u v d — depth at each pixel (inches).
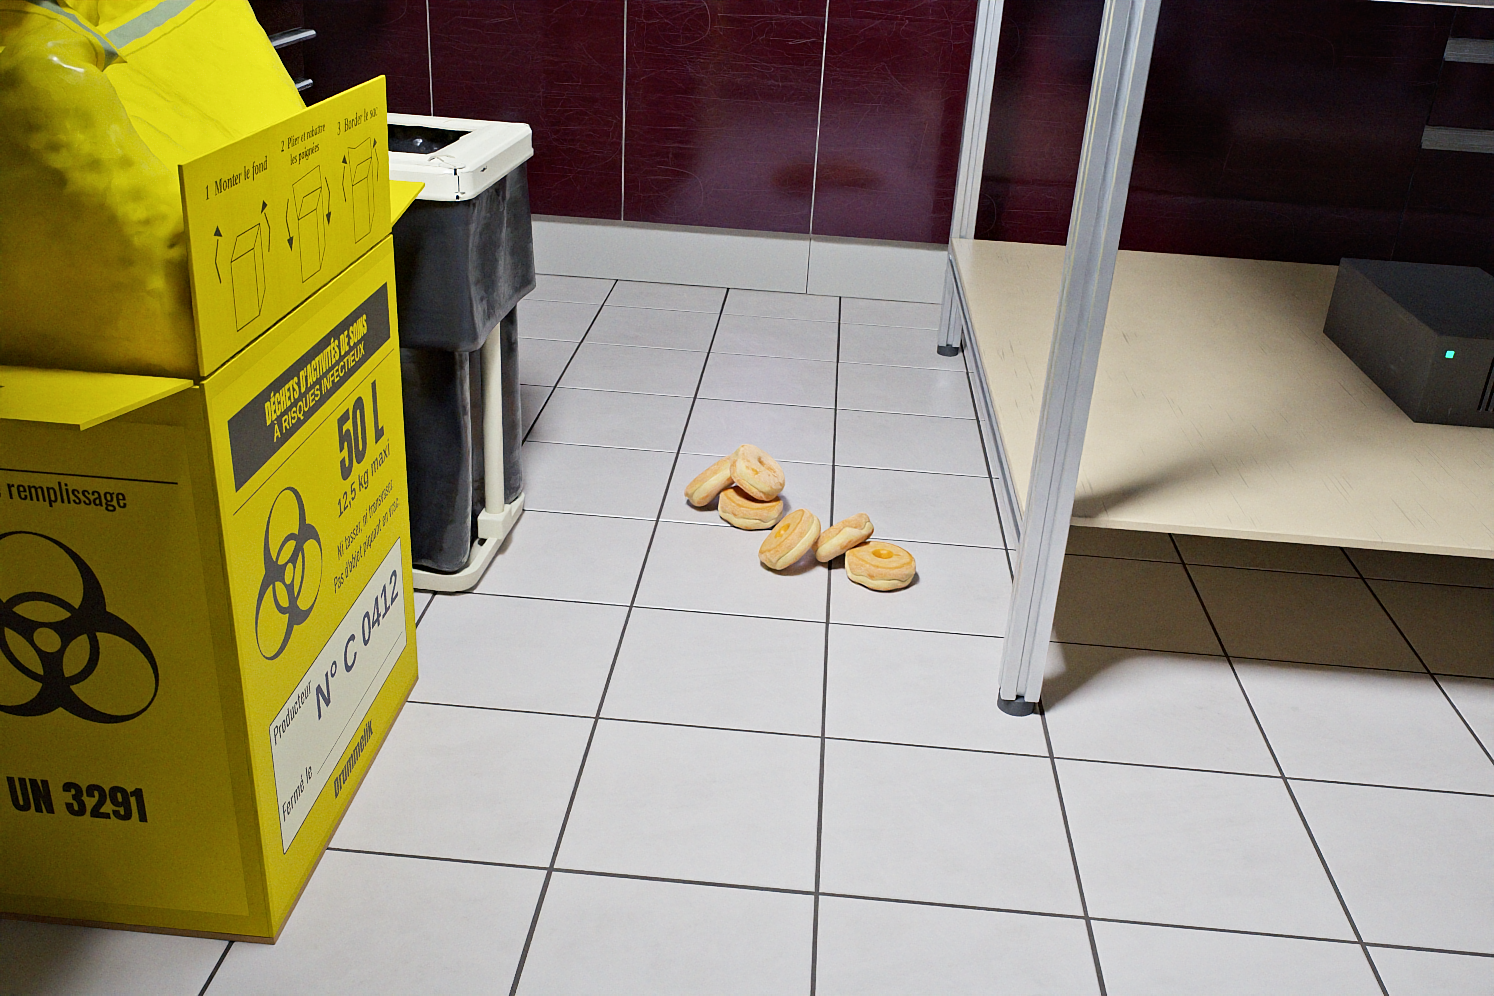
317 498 45.46
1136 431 66.40
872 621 66.48
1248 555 75.48
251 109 47.05
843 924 47.30
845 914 47.76
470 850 49.70
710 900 48.03
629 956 45.36
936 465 84.46
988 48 94.32
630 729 57.14
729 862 49.90
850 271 115.34
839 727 58.14
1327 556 75.93
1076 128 107.36
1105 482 60.52
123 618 39.78
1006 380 72.06
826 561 71.45
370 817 51.05
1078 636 66.30
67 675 40.80
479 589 67.15
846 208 111.31
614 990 43.96
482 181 59.07
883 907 48.19
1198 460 63.48
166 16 47.36
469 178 57.41
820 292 116.30
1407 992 45.90
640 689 59.91
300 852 46.56
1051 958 46.38
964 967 45.77
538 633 63.69
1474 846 53.23
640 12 105.91
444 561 64.83
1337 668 64.94
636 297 112.92
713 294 114.95
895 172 109.80
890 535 75.20
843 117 108.24
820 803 53.43
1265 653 65.83
